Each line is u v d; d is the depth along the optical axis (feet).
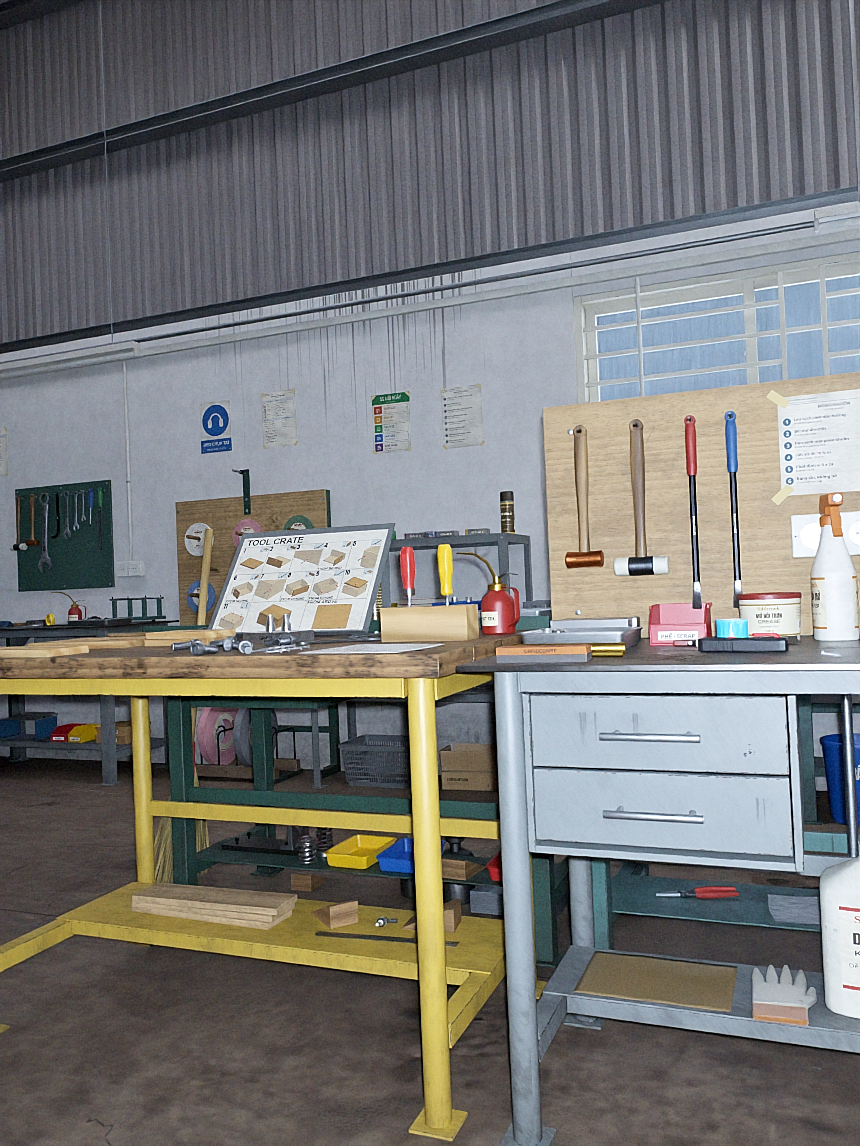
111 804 13.661
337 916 6.845
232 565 7.879
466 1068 5.794
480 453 14.558
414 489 14.986
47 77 18.564
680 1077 5.588
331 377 15.565
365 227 15.917
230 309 16.594
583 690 4.834
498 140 14.931
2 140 19.082
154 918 7.198
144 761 8.166
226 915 7.015
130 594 17.161
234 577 7.781
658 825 4.677
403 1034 6.268
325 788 14.150
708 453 6.289
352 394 15.415
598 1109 5.286
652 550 6.430
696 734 4.607
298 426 15.806
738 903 6.996
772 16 13.363
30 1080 5.869
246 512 15.928
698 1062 5.751
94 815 13.008
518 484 14.321
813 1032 5.061
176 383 16.771
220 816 7.895
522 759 4.997
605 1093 5.448
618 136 14.203
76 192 18.245
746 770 4.518
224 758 15.454
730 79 13.601
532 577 14.235
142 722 8.168
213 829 11.958
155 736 16.941
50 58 18.595
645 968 5.893
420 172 15.449
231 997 6.955
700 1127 5.074
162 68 17.545
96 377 17.469
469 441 14.624
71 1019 6.700
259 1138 5.142
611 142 14.238
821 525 5.654
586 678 4.828
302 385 15.777
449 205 15.252
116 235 17.868
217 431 16.420
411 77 15.592
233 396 16.306
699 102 13.762
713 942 7.614
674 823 4.647
